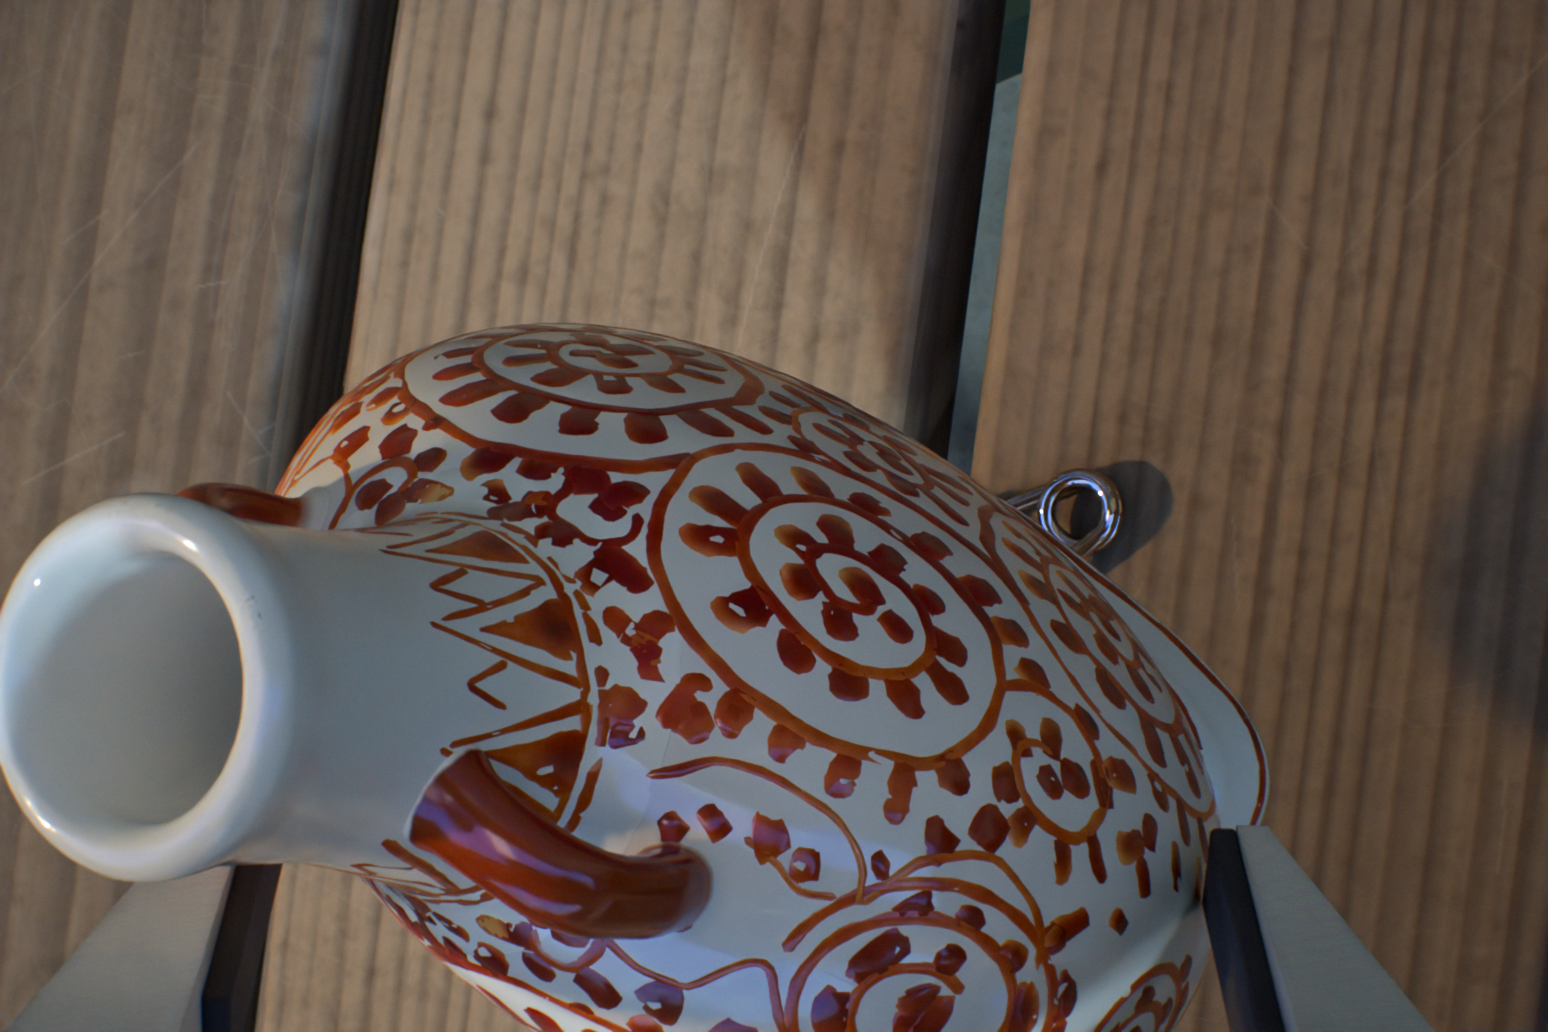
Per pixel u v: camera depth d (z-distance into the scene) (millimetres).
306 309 419
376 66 428
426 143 412
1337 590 368
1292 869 273
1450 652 363
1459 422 365
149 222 425
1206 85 379
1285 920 264
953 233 393
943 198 391
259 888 265
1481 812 360
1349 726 366
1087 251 382
